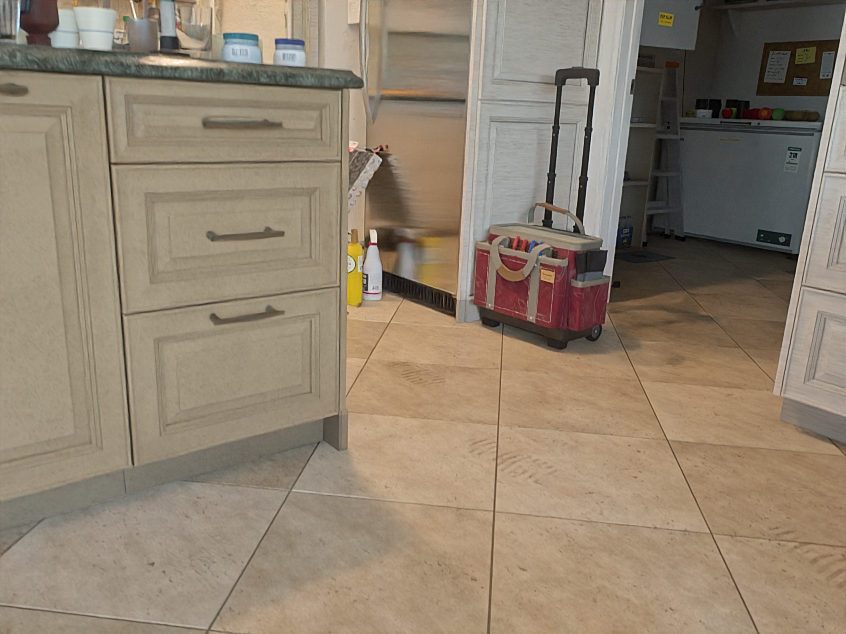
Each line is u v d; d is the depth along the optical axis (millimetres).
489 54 2707
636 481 1737
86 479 1519
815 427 2049
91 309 1367
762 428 2069
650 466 1815
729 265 4384
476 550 1438
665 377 2442
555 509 1599
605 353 2664
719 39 5460
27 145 1239
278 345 1639
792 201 4556
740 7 5098
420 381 2314
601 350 2696
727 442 1969
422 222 3056
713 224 4992
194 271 1479
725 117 4967
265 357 1626
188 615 1224
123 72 1275
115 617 1214
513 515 1568
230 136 1463
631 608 1288
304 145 1557
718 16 5391
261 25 3476
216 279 1508
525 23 2777
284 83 1465
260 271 1566
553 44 2894
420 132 2983
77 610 1226
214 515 1521
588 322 2638
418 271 3126
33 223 1273
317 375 1726
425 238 3055
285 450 1812
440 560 1401
